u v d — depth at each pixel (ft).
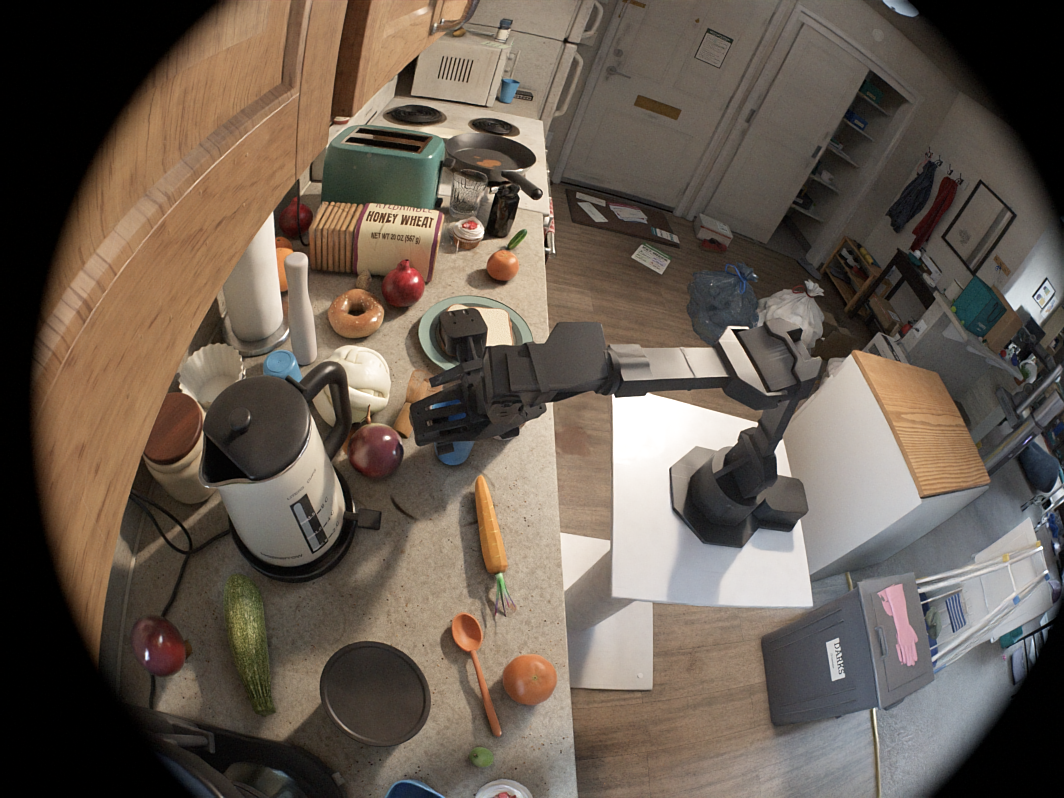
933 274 9.161
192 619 1.369
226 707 1.221
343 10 0.584
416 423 1.625
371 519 1.806
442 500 2.100
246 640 1.309
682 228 11.147
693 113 9.217
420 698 1.196
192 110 0.326
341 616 1.647
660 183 10.780
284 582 1.637
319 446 1.454
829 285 12.462
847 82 8.050
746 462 2.573
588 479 6.040
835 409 5.392
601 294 8.399
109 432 0.301
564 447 6.221
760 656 5.146
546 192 4.058
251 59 0.395
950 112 7.737
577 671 4.504
